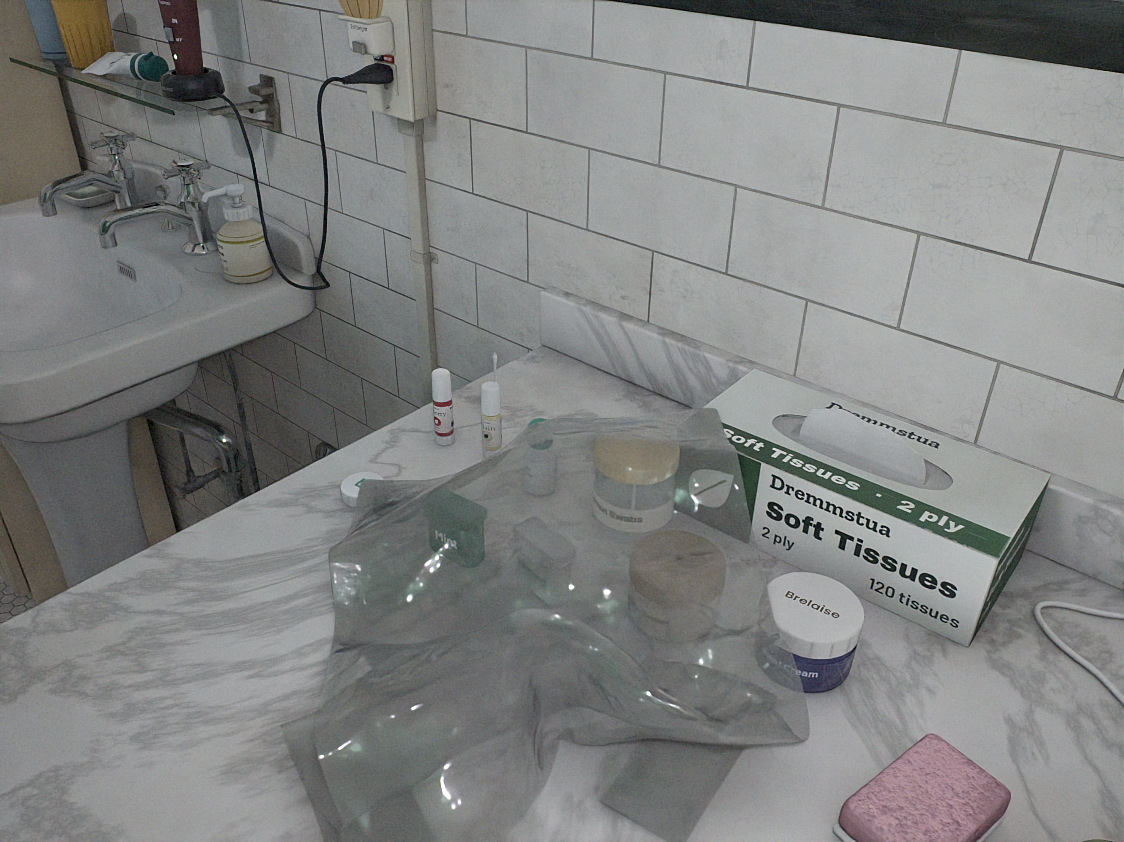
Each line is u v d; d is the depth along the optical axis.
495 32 0.842
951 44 0.590
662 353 0.836
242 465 1.356
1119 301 0.587
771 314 0.766
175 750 0.520
